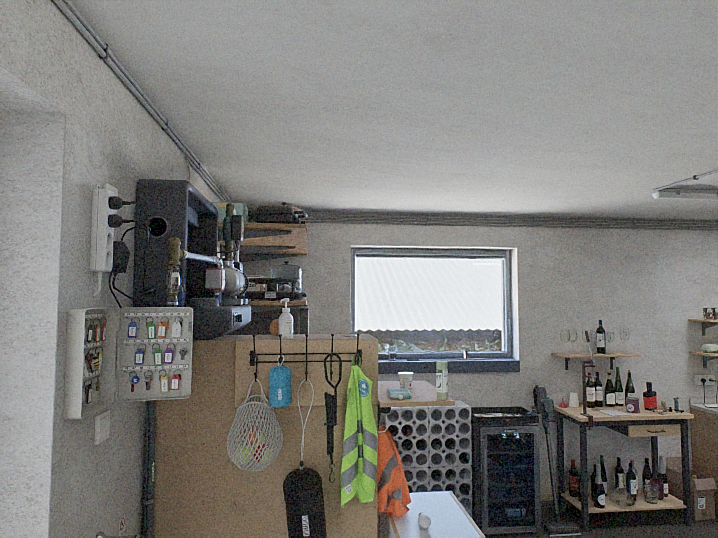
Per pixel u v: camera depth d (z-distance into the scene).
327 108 1.900
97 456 1.407
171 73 1.606
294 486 1.743
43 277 1.180
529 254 4.344
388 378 4.131
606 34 1.362
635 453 4.343
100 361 1.387
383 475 1.965
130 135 1.642
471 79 1.645
